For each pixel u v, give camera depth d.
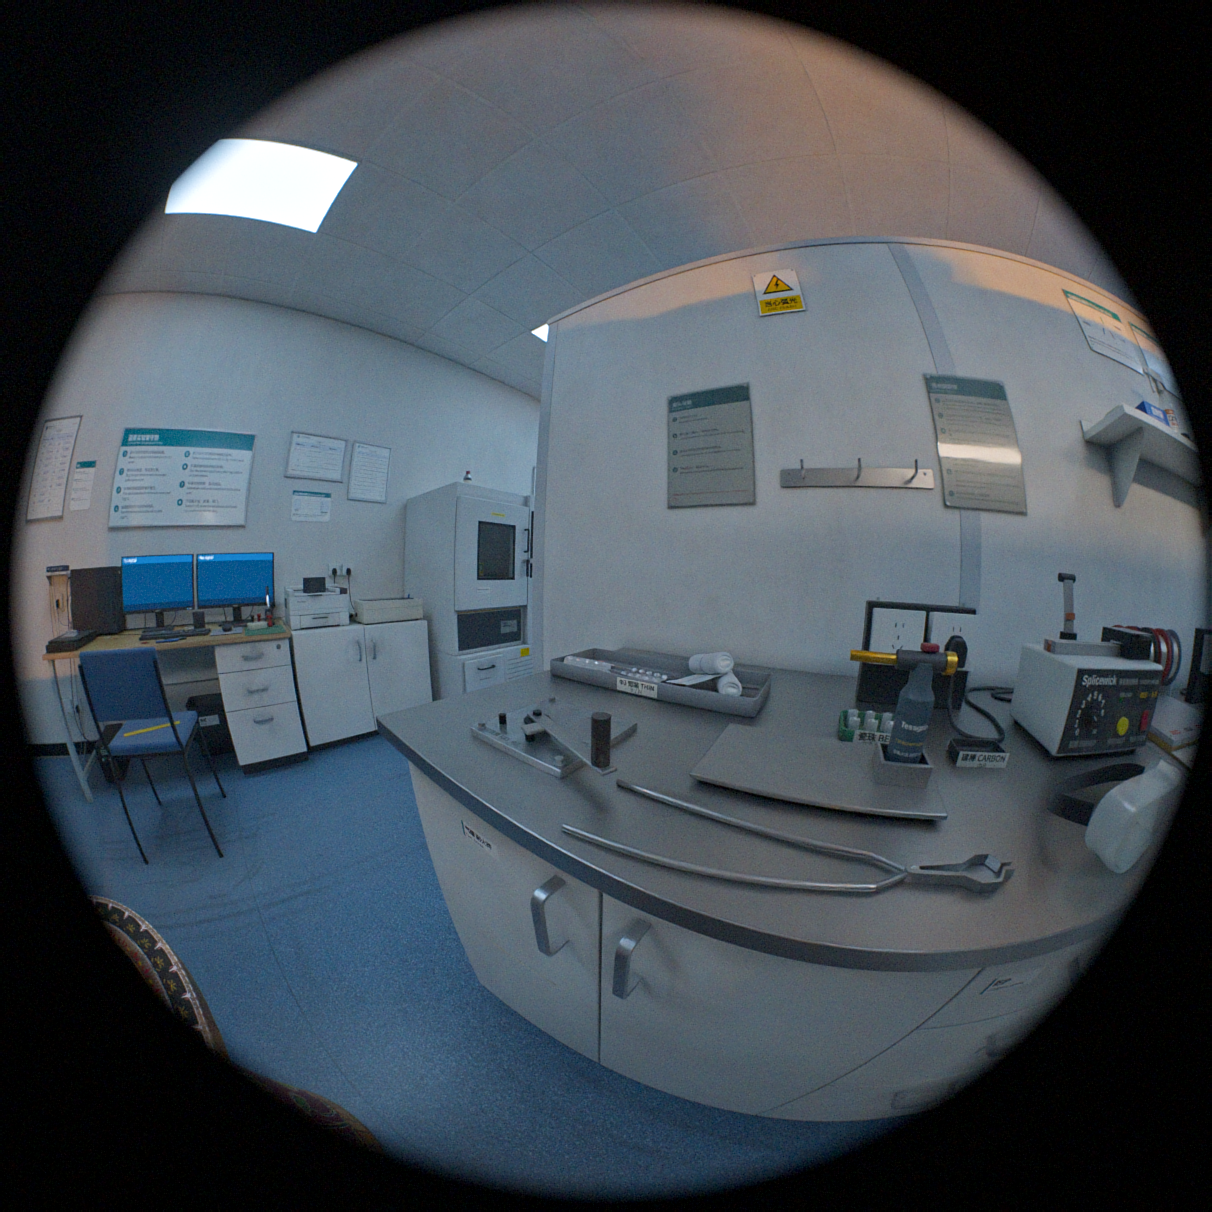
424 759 0.326
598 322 0.942
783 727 0.428
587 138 0.660
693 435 0.805
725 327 0.729
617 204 1.103
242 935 0.315
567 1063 0.320
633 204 1.099
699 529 0.819
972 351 0.396
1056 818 0.102
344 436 1.974
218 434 1.166
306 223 0.677
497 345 2.465
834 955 0.110
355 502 2.137
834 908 0.139
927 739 0.329
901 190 0.507
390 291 1.545
